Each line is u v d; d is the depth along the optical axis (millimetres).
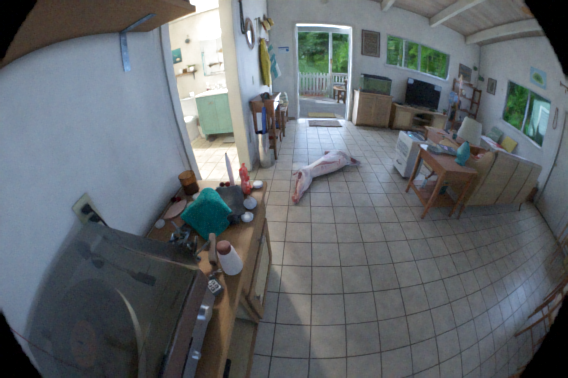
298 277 1102
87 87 278
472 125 861
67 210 262
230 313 383
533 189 977
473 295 681
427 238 1207
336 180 1945
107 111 381
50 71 126
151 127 610
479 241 1022
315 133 3104
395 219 1426
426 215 1412
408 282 950
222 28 1238
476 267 844
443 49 2215
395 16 2124
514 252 729
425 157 1343
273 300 981
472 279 783
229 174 784
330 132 3134
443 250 1076
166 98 672
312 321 857
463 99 2739
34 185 151
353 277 1060
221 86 2863
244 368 583
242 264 497
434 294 821
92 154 350
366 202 1635
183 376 197
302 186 1725
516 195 966
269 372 623
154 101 600
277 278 1104
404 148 1776
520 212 1063
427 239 1199
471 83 2409
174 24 2180
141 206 579
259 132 2079
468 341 435
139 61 457
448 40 2024
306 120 3759
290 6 2385
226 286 446
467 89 2547
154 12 298
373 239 1289
